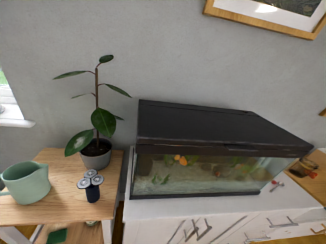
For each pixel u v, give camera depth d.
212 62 0.597
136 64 0.565
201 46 0.554
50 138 0.731
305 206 0.618
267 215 0.642
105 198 0.541
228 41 0.555
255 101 0.750
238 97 0.721
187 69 0.602
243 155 0.431
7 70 0.522
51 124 0.682
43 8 0.434
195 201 0.553
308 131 0.960
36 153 0.780
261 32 0.550
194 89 0.663
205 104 0.722
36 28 0.460
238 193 0.597
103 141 0.702
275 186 0.698
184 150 0.383
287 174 0.838
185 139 0.361
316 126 0.938
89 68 0.552
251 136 0.440
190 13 0.486
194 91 0.669
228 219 0.632
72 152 0.493
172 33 0.516
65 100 0.618
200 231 0.690
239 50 0.581
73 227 0.734
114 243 0.927
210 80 0.646
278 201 0.618
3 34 0.459
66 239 0.686
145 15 0.475
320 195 0.716
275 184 0.711
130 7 0.457
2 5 0.419
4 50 0.485
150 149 0.364
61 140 0.747
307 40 0.591
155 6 0.464
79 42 0.497
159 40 0.524
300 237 1.158
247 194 0.613
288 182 0.740
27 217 0.446
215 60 0.594
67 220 0.456
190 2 0.469
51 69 0.538
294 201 0.633
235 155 0.426
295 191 0.689
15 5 0.422
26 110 0.624
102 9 0.452
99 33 0.489
